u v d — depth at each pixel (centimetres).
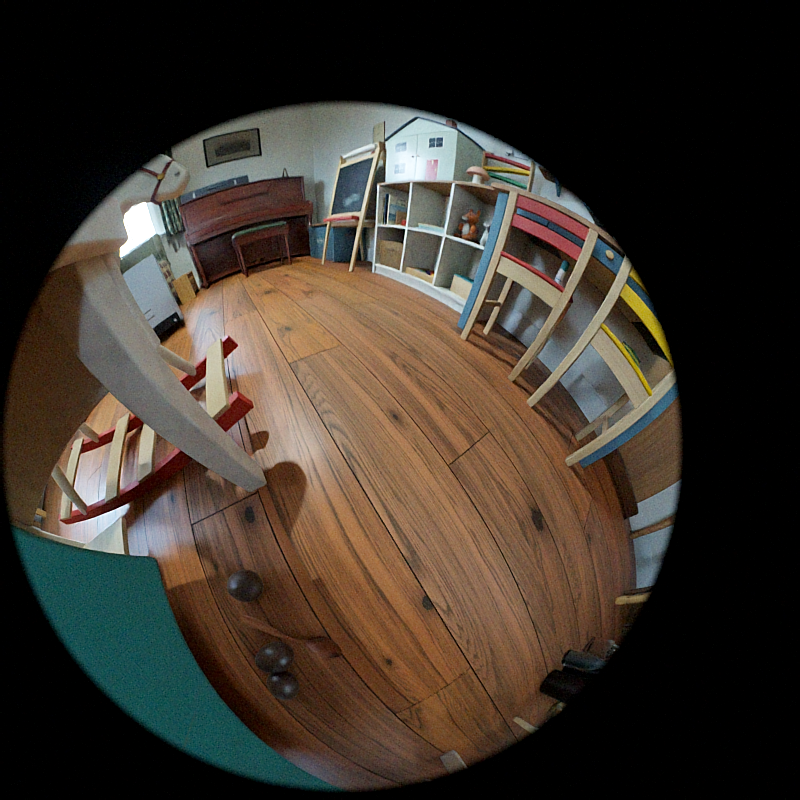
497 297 62.1
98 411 54.1
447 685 14.1
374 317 66.4
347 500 34.4
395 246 79.8
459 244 54.3
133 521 29.6
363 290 84.3
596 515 24.3
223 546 29.8
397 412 43.4
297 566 28.9
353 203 64.4
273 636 22.1
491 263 30.8
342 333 59.9
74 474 19.6
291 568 28.7
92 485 32.7
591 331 13.7
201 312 90.2
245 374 51.4
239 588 21.7
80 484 31.9
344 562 29.3
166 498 33.6
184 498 33.9
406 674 17.5
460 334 63.7
